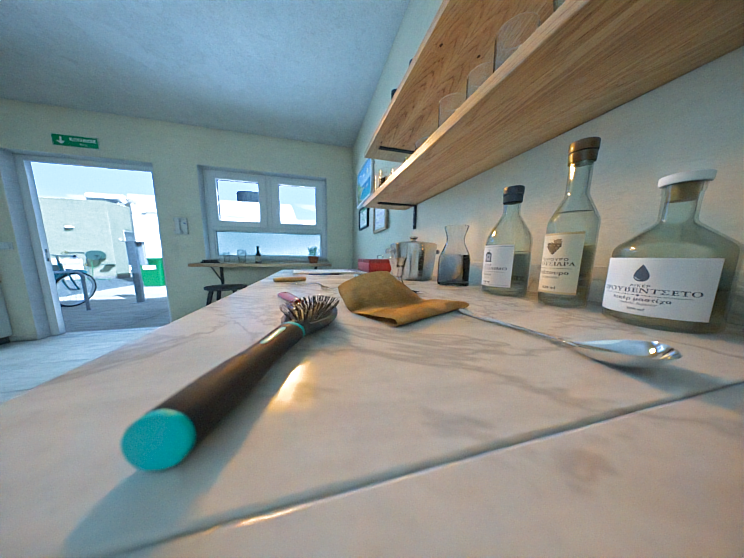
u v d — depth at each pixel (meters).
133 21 1.152
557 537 0.058
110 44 1.280
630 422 0.099
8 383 1.326
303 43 1.263
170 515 0.062
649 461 0.080
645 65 0.277
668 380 0.134
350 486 0.071
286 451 0.083
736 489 0.070
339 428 0.094
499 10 0.422
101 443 0.085
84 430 0.092
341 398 0.114
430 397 0.115
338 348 0.176
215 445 0.085
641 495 0.068
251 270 2.387
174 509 0.063
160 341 0.187
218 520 0.061
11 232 1.858
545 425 0.097
